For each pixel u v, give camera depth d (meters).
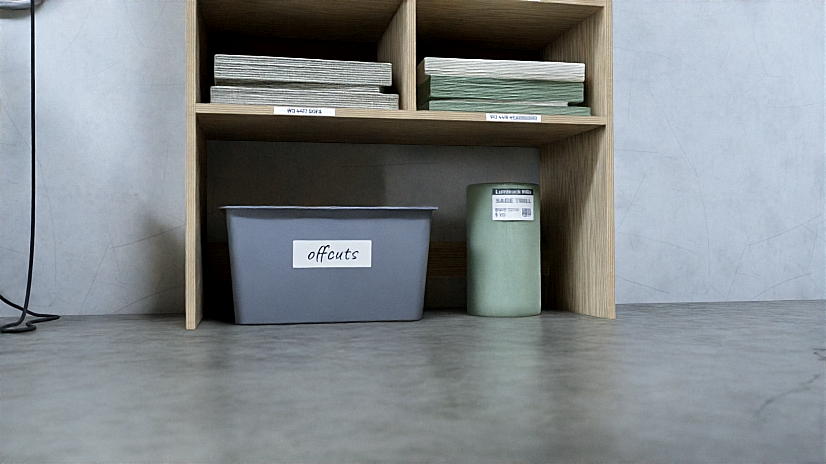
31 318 1.752
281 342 1.293
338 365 1.041
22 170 1.814
